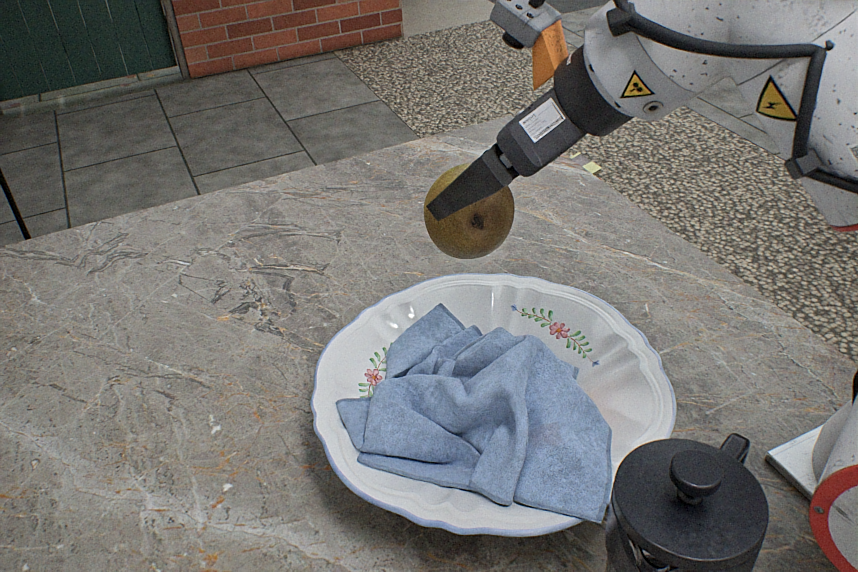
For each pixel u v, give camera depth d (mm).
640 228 978
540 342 620
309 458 699
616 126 494
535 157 481
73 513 663
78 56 3435
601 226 986
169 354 824
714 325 821
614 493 444
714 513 429
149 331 857
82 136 3191
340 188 1098
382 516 645
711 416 718
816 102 390
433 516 569
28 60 3356
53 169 2963
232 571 611
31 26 3288
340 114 3252
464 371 651
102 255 986
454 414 614
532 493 580
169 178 2859
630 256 930
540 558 607
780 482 655
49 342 850
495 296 788
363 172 1134
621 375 691
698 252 930
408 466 627
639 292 872
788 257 2279
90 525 652
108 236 1022
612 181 2688
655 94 446
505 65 3606
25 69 3370
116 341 846
